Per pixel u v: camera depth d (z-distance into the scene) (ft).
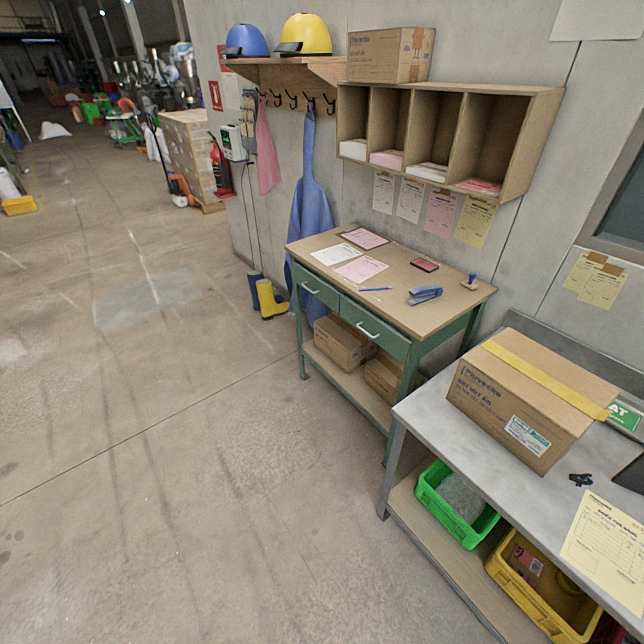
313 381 7.304
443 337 4.297
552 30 2.905
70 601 4.388
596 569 2.325
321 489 5.473
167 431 6.381
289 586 4.474
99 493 5.483
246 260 11.553
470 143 3.597
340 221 6.421
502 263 4.124
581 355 3.761
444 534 4.415
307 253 5.127
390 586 4.456
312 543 4.866
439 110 3.971
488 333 4.699
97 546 4.883
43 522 5.151
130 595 4.427
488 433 3.164
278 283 10.090
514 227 3.835
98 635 4.124
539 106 2.855
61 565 4.705
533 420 2.683
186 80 23.351
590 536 2.484
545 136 3.194
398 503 4.731
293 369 7.595
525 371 2.926
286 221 8.158
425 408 3.415
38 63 89.456
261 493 5.438
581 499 2.694
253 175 8.607
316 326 6.364
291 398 6.949
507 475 2.858
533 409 2.647
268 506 5.278
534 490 2.756
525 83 3.217
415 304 4.009
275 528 5.029
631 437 3.099
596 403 2.655
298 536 4.940
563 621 3.337
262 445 6.115
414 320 3.783
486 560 4.088
